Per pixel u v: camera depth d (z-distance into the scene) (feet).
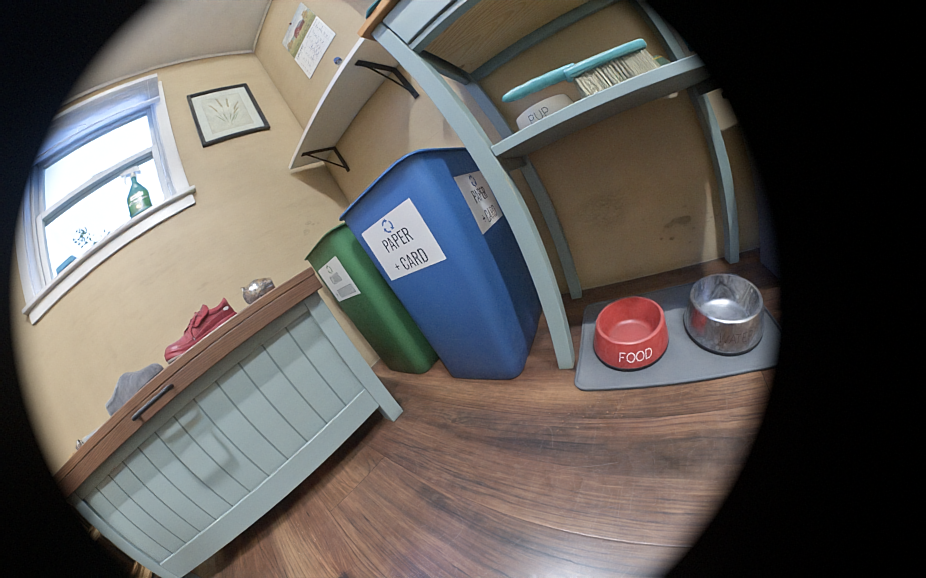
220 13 1.200
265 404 1.389
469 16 0.636
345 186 3.413
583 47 0.700
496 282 1.486
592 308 1.636
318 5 1.441
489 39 0.884
